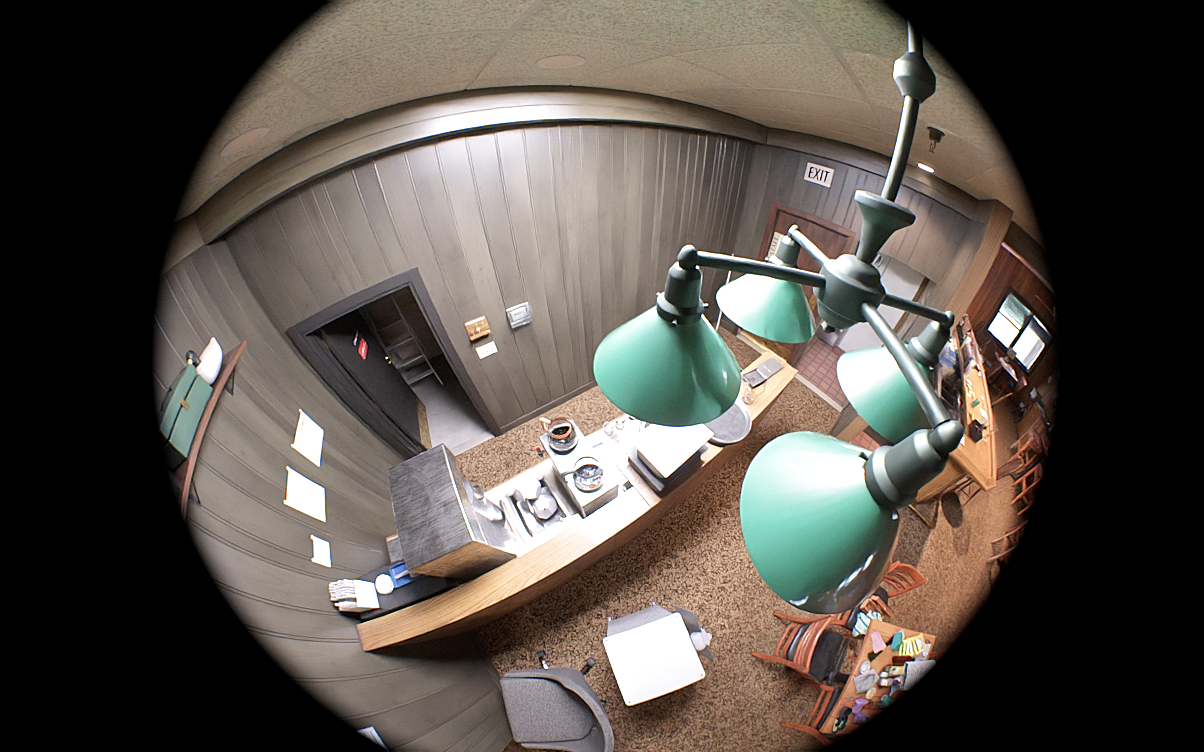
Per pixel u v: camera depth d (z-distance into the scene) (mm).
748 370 1791
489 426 2740
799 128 1678
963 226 1024
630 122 1638
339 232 1050
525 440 2885
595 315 2718
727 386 387
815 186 2159
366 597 677
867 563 157
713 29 392
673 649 937
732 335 4162
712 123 1775
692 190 2416
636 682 810
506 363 2405
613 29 453
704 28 396
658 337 372
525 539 1402
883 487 159
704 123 1740
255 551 357
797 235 426
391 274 1394
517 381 2618
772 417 2996
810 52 357
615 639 999
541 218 1798
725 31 389
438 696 615
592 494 1173
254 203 535
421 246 1422
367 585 733
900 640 571
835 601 163
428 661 802
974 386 1733
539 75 871
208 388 352
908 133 128
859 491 182
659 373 369
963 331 2640
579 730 693
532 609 1650
